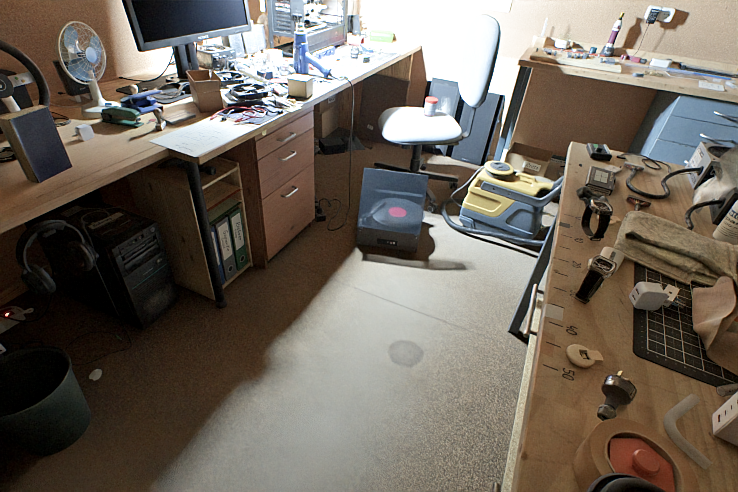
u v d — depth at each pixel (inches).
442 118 99.65
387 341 67.01
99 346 62.48
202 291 71.75
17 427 44.39
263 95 66.78
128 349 62.40
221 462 50.25
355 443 53.24
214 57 79.45
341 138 127.44
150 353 62.10
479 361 65.05
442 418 56.85
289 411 56.15
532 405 21.73
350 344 66.01
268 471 49.79
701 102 78.51
